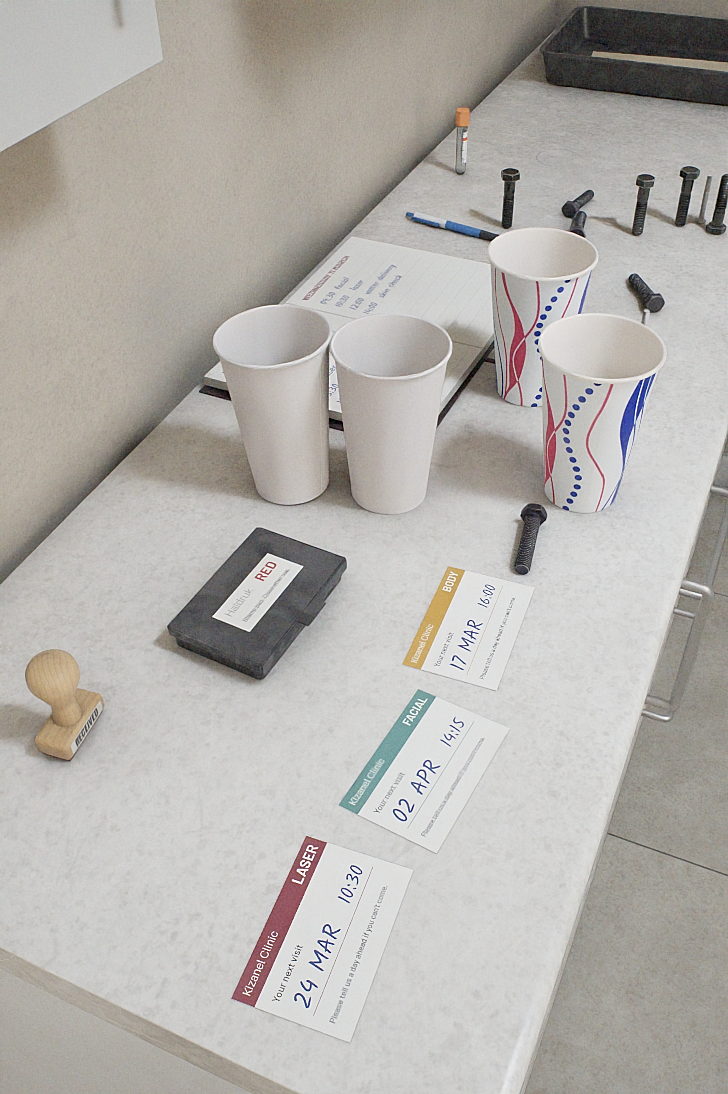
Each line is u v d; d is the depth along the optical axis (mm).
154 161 794
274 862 569
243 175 924
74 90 547
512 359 854
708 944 1446
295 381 709
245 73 880
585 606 709
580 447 731
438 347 735
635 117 1384
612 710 642
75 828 587
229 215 920
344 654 681
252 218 960
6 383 707
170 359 895
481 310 983
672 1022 1367
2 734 637
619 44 1613
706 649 1856
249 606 687
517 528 770
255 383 707
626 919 1478
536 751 620
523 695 652
